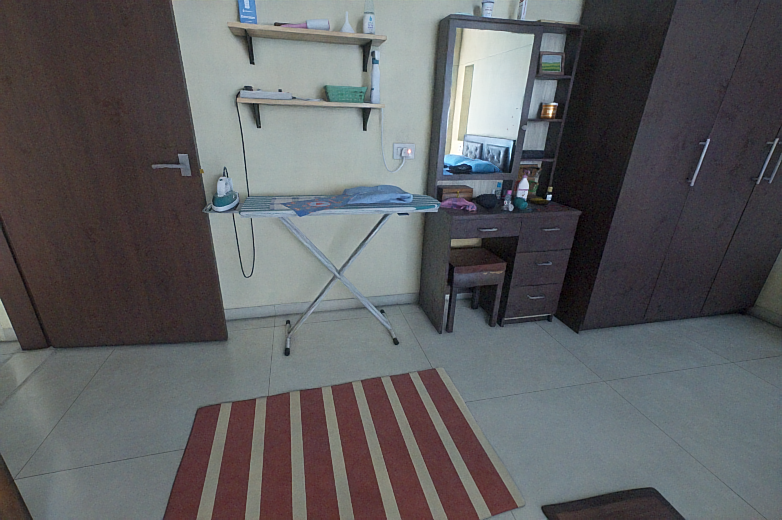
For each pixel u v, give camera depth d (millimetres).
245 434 1489
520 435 1534
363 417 1585
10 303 1884
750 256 2325
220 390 1731
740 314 2576
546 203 2213
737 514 1269
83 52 1510
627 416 1655
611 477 1372
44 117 1582
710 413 1693
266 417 1572
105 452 1414
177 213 1791
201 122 1875
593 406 1704
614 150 1934
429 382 1804
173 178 1728
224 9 1727
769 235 2292
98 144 1641
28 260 1802
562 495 1300
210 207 1769
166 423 1545
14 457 1393
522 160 2216
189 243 1854
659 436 1558
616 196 1939
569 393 1778
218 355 1976
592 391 1797
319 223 2216
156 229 1809
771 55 1813
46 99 1558
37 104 1562
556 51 2129
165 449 1429
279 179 2067
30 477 1320
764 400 1788
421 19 1930
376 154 2139
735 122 1914
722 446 1526
